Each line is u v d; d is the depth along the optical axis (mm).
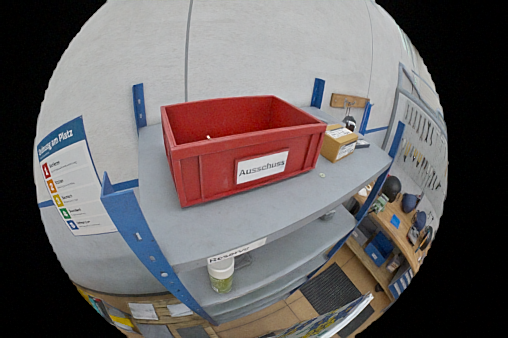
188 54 514
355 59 834
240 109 472
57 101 302
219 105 441
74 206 538
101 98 440
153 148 462
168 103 579
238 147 288
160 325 910
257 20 528
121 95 478
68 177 472
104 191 129
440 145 745
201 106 421
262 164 330
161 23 403
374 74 1000
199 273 531
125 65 429
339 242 857
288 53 661
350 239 1821
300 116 415
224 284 413
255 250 627
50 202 416
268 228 292
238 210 321
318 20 603
